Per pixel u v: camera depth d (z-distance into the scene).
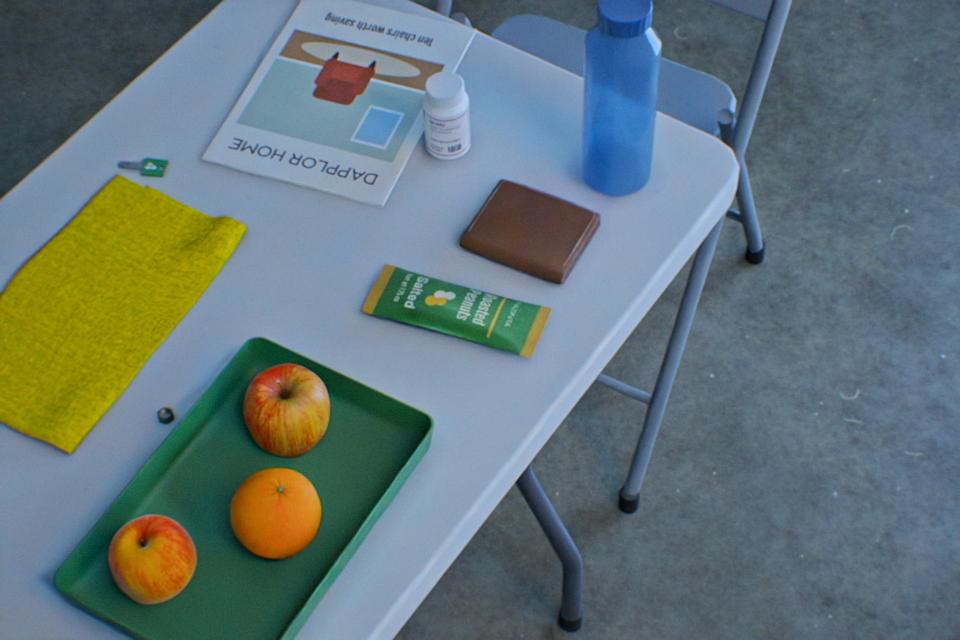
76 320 1.624
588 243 1.668
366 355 1.594
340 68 1.825
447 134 1.713
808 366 2.485
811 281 2.583
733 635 2.223
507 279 1.646
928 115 2.790
